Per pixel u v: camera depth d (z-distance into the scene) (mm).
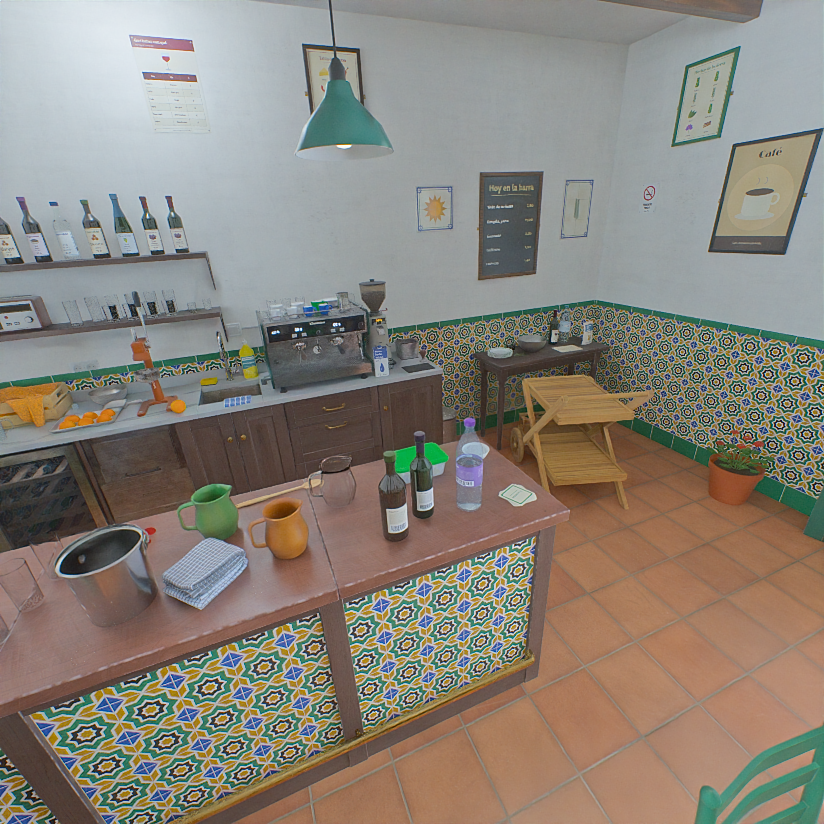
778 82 2365
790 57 2297
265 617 1074
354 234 2886
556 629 2004
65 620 1079
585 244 3630
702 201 2863
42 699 925
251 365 2825
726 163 2684
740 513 2695
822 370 2430
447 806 1418
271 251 2732
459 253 3225
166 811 1284
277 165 2569
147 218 2302
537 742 1577
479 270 3322
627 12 2610
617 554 2424
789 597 2103
